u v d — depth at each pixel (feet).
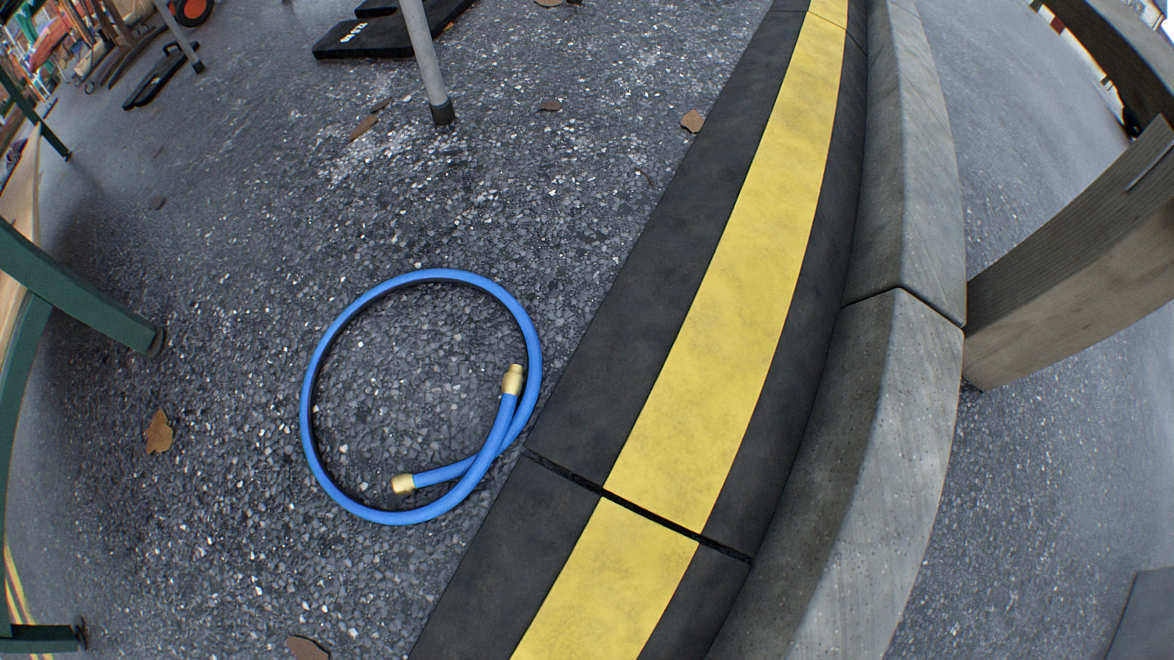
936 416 0.961
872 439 0.946
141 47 2.728
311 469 1.154
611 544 1.014
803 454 1.170
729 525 1.074
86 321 0.844
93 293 0.860
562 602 0.957
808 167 1.480
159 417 1.189
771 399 1.185
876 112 1.702
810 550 0.921
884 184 1.416
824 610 0.791
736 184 1.443
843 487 0.946
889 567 0.819
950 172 1.328
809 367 1.279
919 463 0.915
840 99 1.705
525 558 1.043
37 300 0.569
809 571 0.879
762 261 1.312
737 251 1.322
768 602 0.930
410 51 1.892
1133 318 0.514
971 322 1.178
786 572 0.946
